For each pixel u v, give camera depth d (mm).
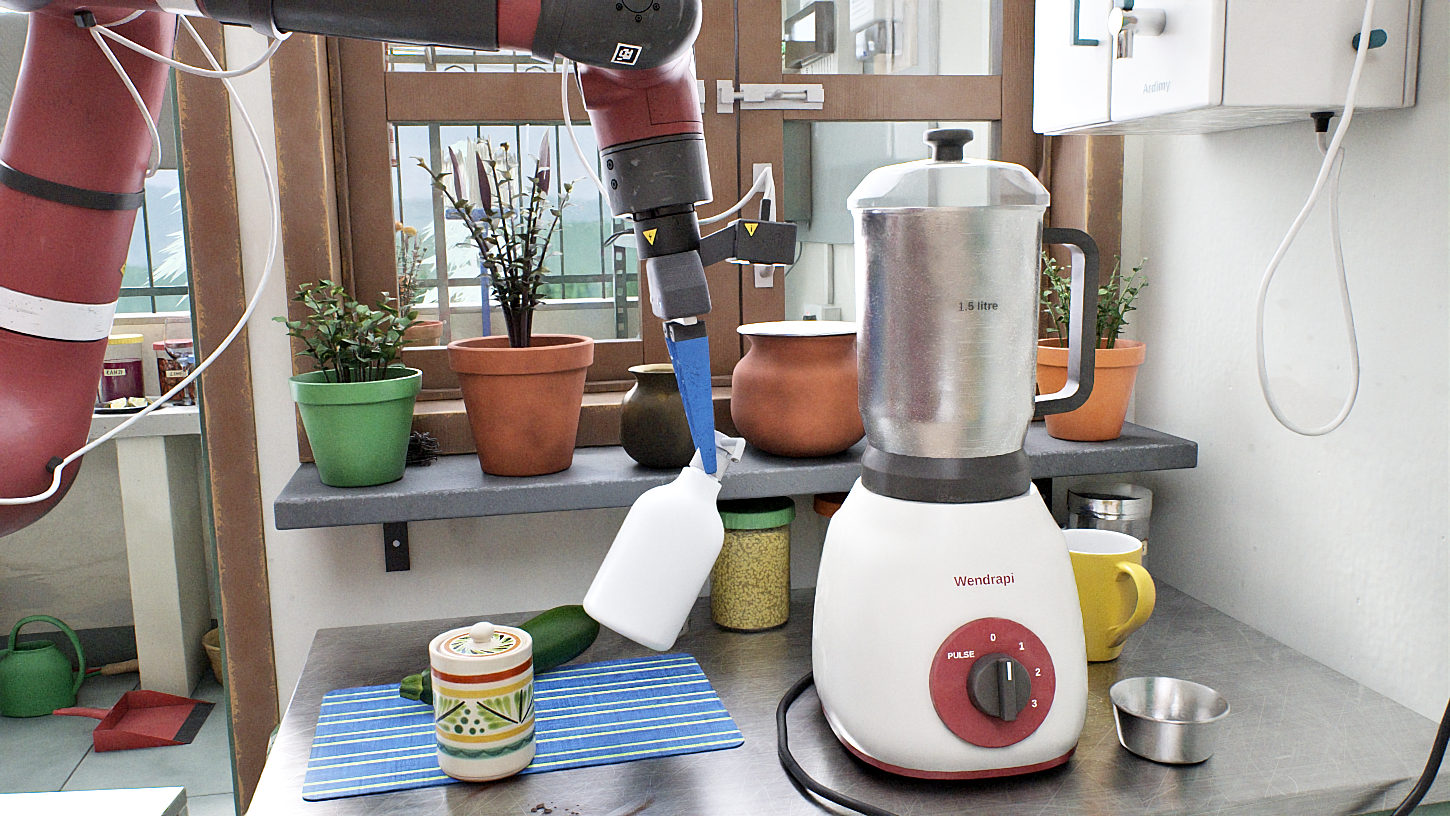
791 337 1124
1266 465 1151
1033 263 856
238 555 1184
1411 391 965
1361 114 1004
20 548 3103
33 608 3132
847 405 1133
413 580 1233
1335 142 884
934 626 837
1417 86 943
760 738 933
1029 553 855
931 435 857
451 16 732
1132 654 1096
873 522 880
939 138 868
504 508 1069
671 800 836
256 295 1012
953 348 840
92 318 929
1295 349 1101
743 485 1113
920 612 839
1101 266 1335
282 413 1181
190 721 2807
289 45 1124
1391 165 974
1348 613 1050
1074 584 882
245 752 1215
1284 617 1135
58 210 886
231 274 1144
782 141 1347
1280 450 1129
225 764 2590
